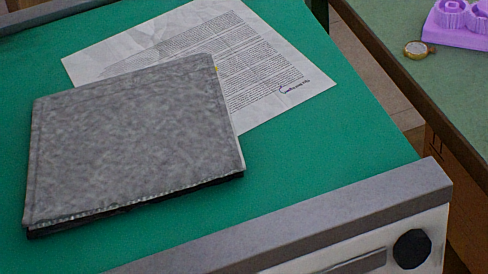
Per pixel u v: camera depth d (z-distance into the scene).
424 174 0.672
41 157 0.786
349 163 0.721
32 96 0.933
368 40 0.920
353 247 0.664
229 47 0.941
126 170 0.740
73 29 1.065
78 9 1.107
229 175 0.729
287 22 0.968
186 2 1.069
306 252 0.648
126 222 0.710
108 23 1.060
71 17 1.098
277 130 0.784
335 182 0.702
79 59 0.987
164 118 0.802
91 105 0.850
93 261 0.675
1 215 0.753
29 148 0.841
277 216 0.662
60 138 0.809
